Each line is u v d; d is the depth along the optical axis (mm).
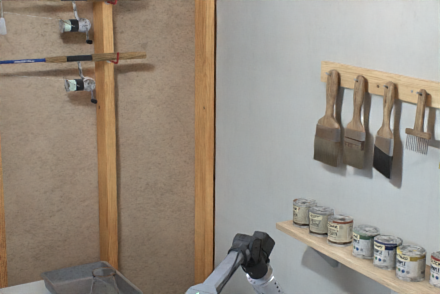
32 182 2925
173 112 3151
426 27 2127
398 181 2281
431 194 2176
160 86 3100
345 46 2418
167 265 3282
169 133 3162
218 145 3153
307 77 2599
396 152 2275
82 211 3046
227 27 2998
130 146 3089
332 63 2450
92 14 2908
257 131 2895
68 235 3038
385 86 2200
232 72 3001
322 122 2457
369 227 2290
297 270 2770
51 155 2940
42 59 2714
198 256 3304
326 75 2482
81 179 3017
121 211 3127
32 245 2975
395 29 2227
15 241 2940
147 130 3111
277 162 2804
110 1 2804
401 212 2285
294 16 2625
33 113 2875
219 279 2041
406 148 2239
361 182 2422
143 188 3154
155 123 3122
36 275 3008
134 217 3161
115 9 2947
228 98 3047
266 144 2852
